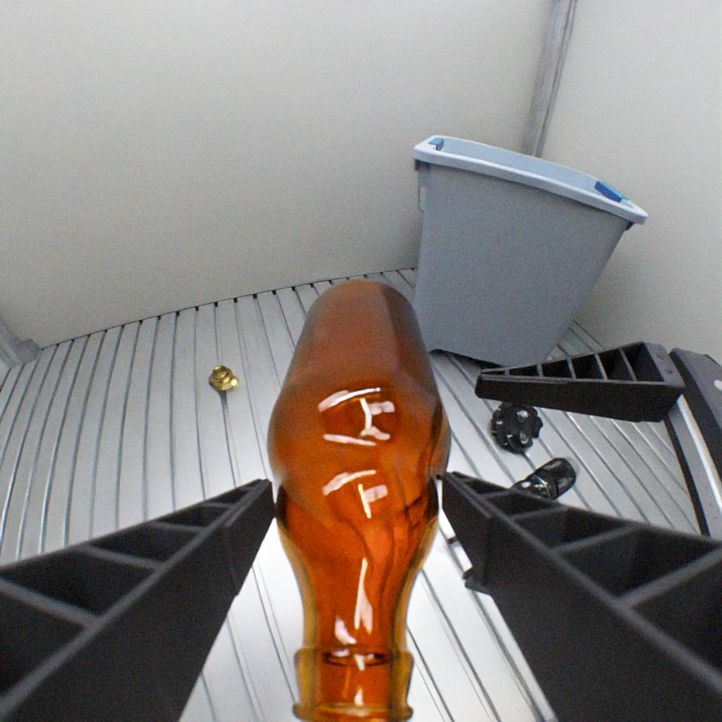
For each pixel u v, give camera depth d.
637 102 0.375
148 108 0.355
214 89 0.379
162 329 0.587
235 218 0.553
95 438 0.401
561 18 0.388
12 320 0.452
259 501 0.076
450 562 0.330
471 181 0.352
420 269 0.477
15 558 0.248
